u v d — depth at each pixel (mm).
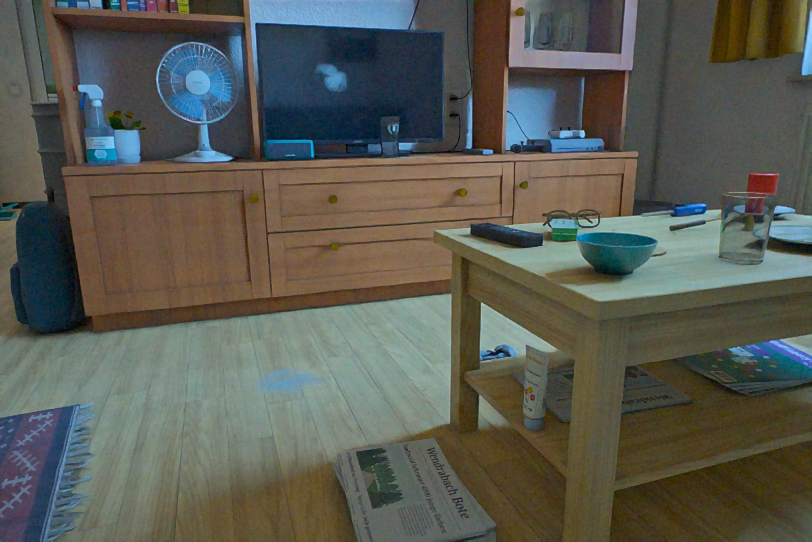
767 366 1167
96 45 2019
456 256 1162
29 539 923
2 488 1056
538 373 943
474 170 2170
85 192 1752
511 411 1034
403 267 2174
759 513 972
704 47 2596
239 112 2227
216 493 1044
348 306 2151
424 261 2197
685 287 744
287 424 1287
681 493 1028
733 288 759
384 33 2120
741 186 2480
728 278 785
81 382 1518
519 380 1149
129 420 1314
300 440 1220
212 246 1922
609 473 805
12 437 1234
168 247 1876
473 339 1196
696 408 1037
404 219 2122
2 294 2370
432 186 2135
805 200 2128
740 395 1085
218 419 1313
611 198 2420
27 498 1027
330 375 1543
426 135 2267
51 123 3568
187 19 1823
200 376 1547
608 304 695
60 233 1863
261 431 1258
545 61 2249
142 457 1163
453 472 1010
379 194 2074
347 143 2171
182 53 1854
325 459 1148
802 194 2129
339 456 1063
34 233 1808
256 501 1020
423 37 2172
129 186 1789
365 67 2126
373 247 2114
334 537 927
